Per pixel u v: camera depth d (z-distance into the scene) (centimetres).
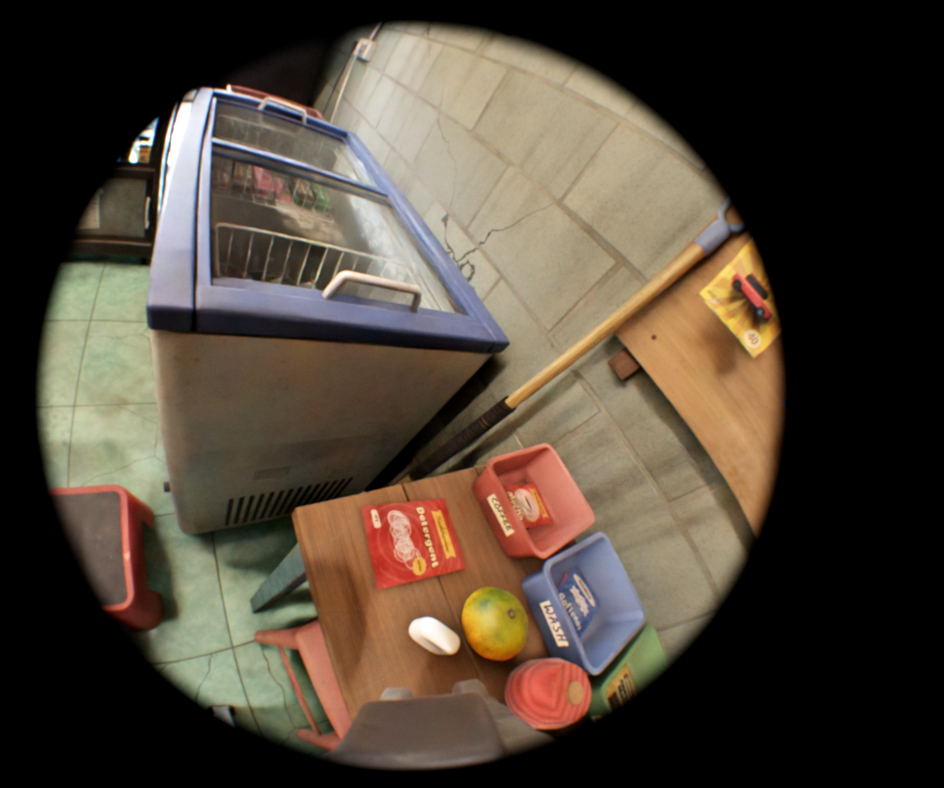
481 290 75.2
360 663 29.7
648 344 45.3
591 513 51.1
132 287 125.5
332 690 49.5
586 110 51.8
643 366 46.0
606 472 53.8
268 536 98.3
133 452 92.0
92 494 63.6
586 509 51.6
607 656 35.7
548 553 41.6
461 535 44.8
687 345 41.1
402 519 40.9
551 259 60.8
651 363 45.1
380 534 38.3
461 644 35.4
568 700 28.6
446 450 65.8
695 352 40.3
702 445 39.9
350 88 128.8
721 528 39.5
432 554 39.9
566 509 54.0
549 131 58.5
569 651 36.3
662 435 46.7
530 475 58.9
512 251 67.9
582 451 57.3
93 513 61.6
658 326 44.1
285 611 87.9
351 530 37.9
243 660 75.5
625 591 45.6
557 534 48.9
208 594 81.1
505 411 57.2
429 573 38.6
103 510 63.2
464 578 41.0
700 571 41.3
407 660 31.8
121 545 61.4
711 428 38.9
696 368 40.3
